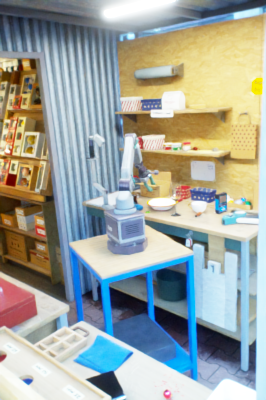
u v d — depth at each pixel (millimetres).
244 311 2329
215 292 2379
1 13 2381
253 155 2664
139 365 1265
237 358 2565
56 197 3115
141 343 2359
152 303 2742
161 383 1184
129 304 3266
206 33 2716
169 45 2936
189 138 3017
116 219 2101
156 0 2064
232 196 2891
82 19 2779
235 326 2351
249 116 2618
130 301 3310
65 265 3276
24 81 3877
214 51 2708
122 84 3341
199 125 2929
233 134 2725
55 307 1560
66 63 2976
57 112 2990
